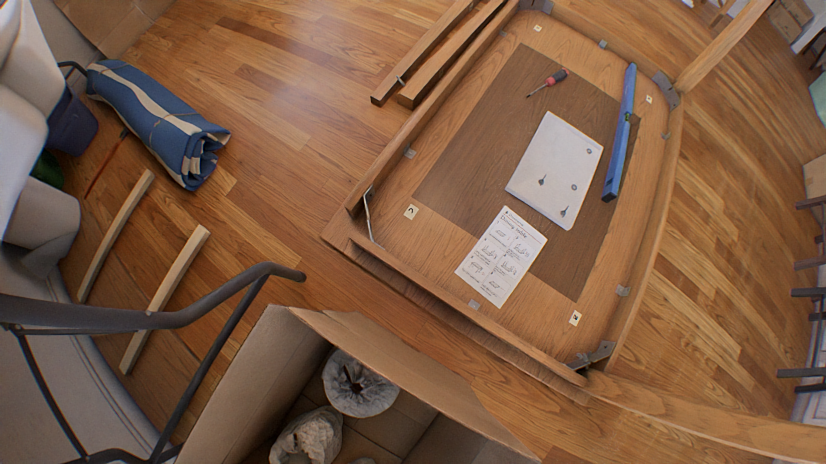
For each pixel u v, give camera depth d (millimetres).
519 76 868
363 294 727
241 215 790
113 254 745
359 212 748
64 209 729
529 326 672
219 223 786
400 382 265
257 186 812
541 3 921
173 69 977
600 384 514
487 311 686
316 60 932
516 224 739
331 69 917
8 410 218
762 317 628
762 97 927
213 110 897
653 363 640
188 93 929
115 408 551
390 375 270
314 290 732
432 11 989
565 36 927
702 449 529
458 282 707
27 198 548
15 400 257
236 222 785
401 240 737
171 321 343
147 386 636
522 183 767
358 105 873
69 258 744
